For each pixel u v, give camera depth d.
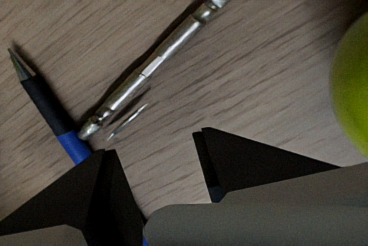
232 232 0.056
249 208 0.057
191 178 0.303
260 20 0.262
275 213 0.054
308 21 0.258
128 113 0.294
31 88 0.288
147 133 0.297
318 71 0.267
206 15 0.258
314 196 0.073
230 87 0.278
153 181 0.308
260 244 0.054
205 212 0.060
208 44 0.271
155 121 0.293
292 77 0.270
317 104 0.274
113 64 0.284
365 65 0.201
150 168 0.305
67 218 0.093
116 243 0.102
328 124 0.277
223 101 0.282
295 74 0.270
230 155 0.107
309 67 0.267
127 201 0.123
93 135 0.303
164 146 0.298
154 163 0.304
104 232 0.101
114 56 0.282
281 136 0.284
